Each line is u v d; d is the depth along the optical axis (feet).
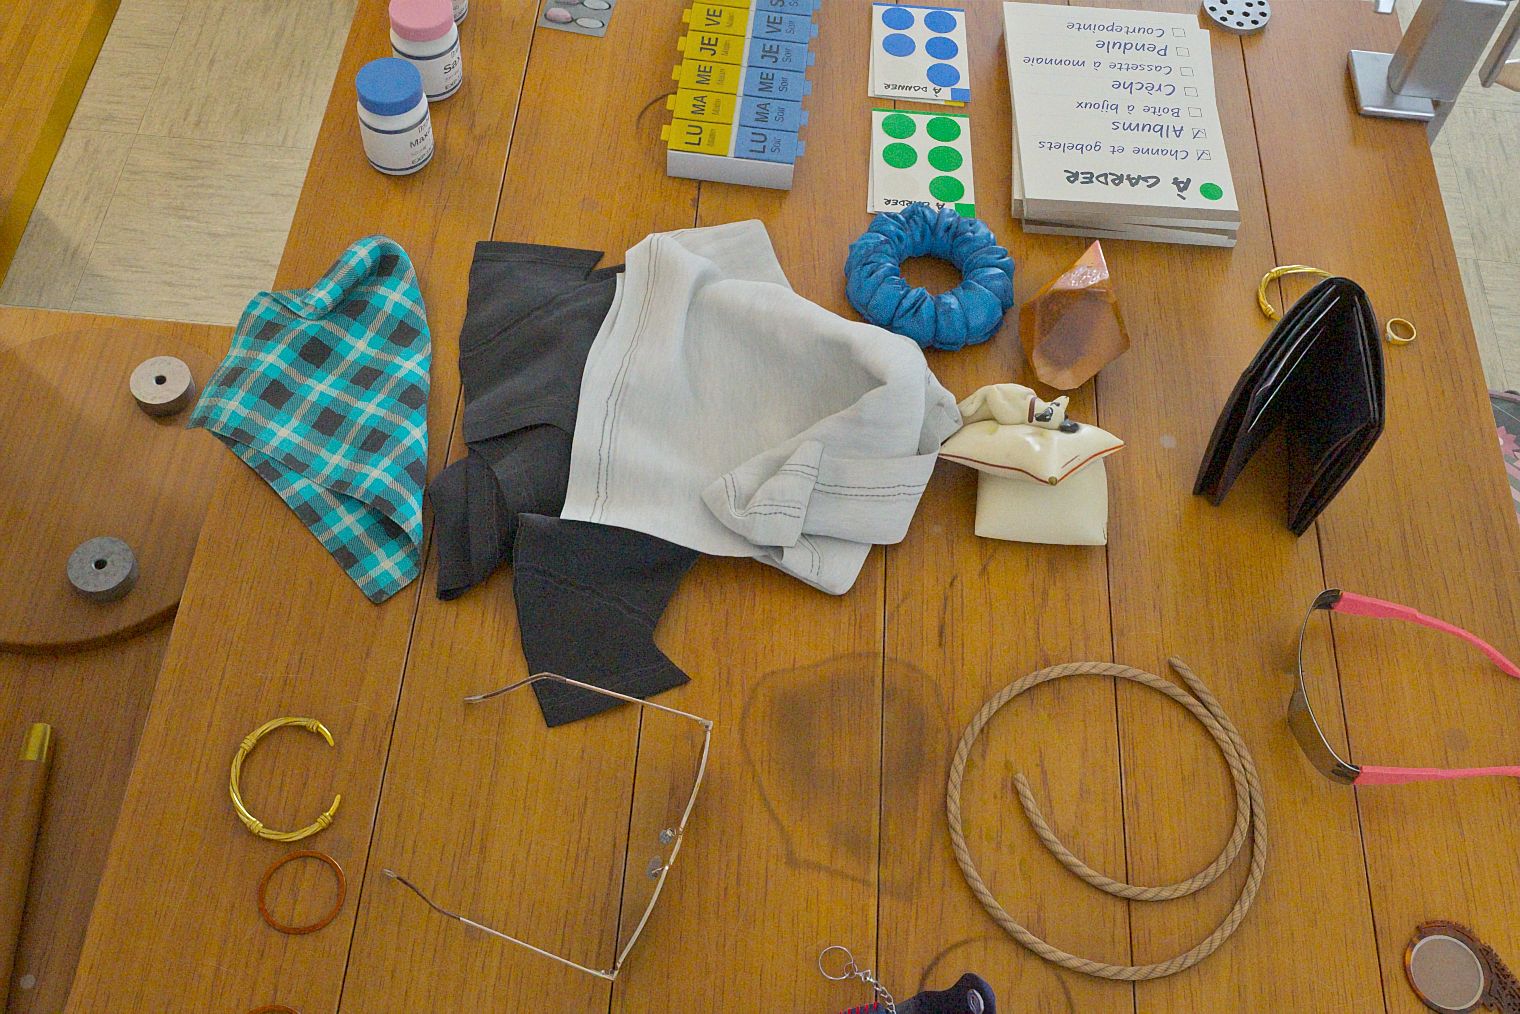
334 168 3.562
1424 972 2.740
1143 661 3.033
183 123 6.940
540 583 2.982
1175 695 2.975
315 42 7.266
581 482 3.081
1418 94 3.884
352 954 2.630
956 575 3.106
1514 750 2.985
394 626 2.961
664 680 2.932
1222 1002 2.689
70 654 3.914
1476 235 7.130
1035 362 3.297
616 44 3.841
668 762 2.854
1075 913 2.756
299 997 2.586
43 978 3.490
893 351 3.117
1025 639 3.040
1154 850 2.828
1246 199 3.711
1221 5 4.051
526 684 2.917
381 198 3.524
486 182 3.571
